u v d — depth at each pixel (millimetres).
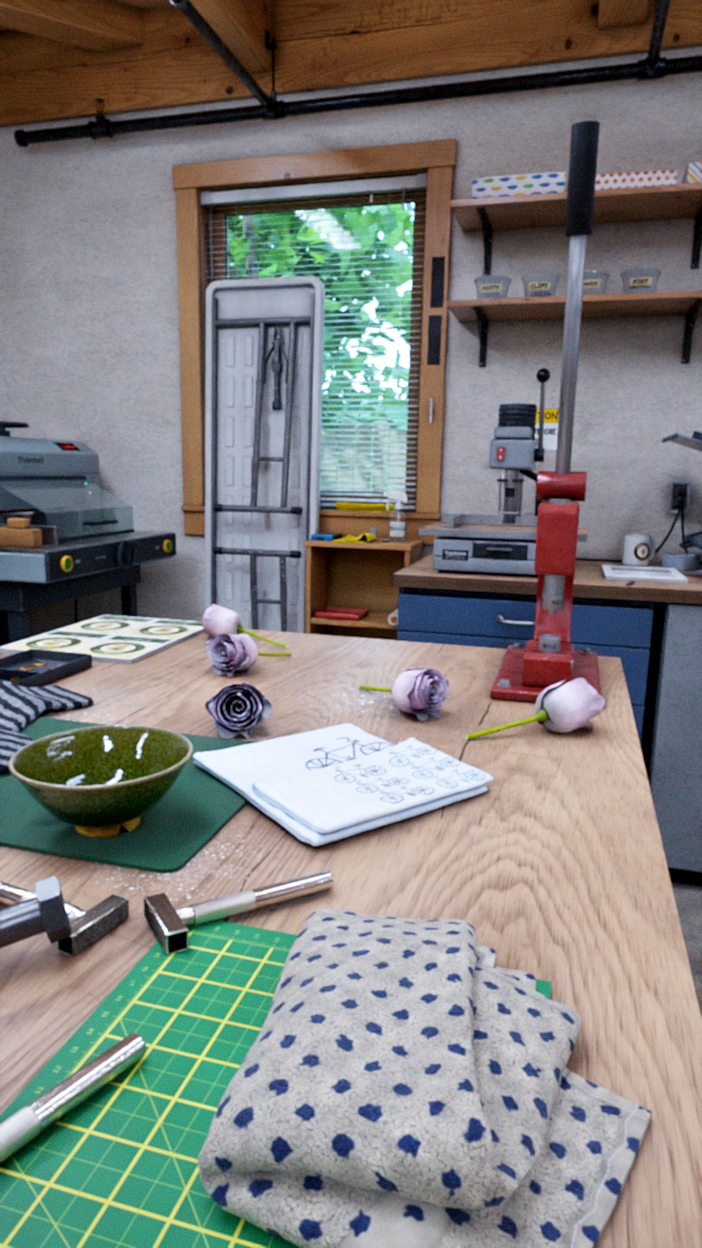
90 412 3182
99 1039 374
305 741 754
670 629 2075
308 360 2876
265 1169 282
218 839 582
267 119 2695
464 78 2584
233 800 642
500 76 2554
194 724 840
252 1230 281
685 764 2130
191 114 2745
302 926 446
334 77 2664
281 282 2839
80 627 1293
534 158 2572
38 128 3016
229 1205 281
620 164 2508
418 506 2870
